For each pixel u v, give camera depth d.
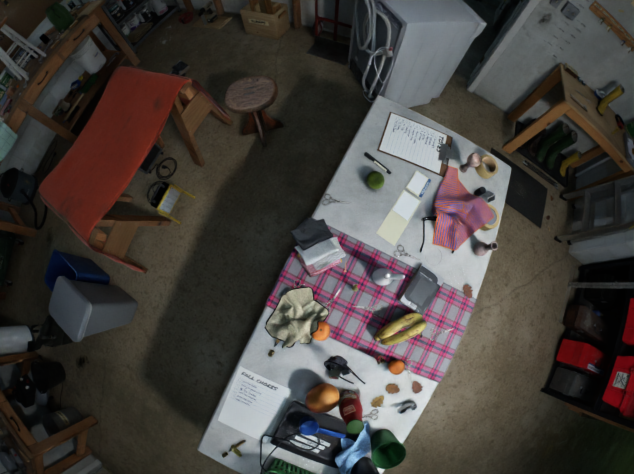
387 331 0.813
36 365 1.250
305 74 1.928
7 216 1.570
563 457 1.321
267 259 1.661
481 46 2.081
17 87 0.967
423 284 0.881
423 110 1.879
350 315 0.890
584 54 0.932
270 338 0.874
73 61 1.603
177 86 1.076
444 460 1.403
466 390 1.507
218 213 1.712
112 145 1.121
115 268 1.633
